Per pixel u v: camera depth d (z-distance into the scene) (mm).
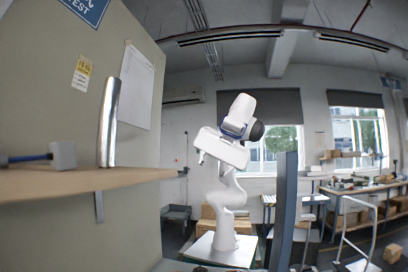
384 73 2091
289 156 405
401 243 845
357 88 2346
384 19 911
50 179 103
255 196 2725
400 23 754
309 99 2630
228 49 2565
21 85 167
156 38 2236
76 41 275
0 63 111
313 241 1248
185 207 2900
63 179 117
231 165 534
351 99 2367
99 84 376
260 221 2648
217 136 558
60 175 129
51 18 187
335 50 2052
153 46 641
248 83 2957
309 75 2658
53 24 198
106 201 396
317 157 2505
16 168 122
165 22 1900
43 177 101
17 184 70
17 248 128
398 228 1182
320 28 1200
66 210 267
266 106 2818
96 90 367
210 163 2988
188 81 3277
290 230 380
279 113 2744
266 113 2804
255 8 1600
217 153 542
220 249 846
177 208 2936
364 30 1328
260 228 2624
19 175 86
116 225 420
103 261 337
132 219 500
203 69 3222
